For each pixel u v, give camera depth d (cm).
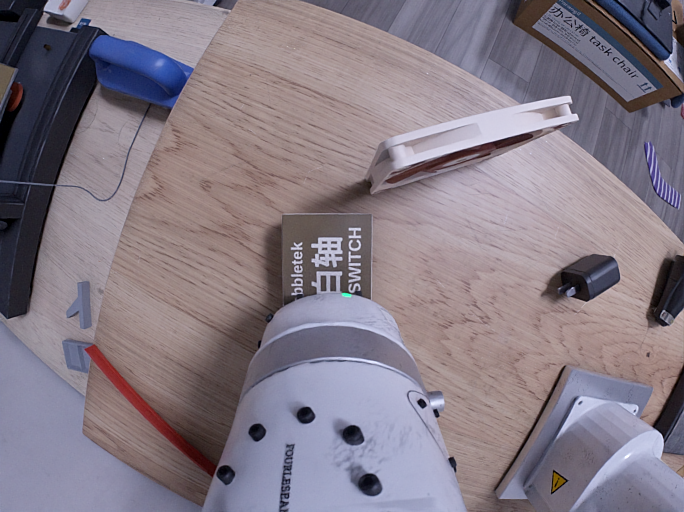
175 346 27.4
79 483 23.1
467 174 26.3
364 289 22.2
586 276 23.3
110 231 32.4
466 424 28.4
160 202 26.3
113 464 28.8
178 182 26.1
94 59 24.0
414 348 27.6
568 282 26.0
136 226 26.4
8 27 24.7
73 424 30.0
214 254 26.7
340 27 25.0
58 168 31.6
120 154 31.6
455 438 28.5
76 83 26.8
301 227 21.8
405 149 14.8
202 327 27.3
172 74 24.2
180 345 27.4
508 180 26.3
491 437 28.6
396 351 11.6
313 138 26.0
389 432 7.3
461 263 26.9
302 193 26.3
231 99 25.6
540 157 26.2
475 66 101.5
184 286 27.0
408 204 26.5
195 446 28.4
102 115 31.1
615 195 26.5
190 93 25.4
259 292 27.0
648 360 28.2
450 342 27.6
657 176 104.1
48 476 20.9
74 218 32.2
